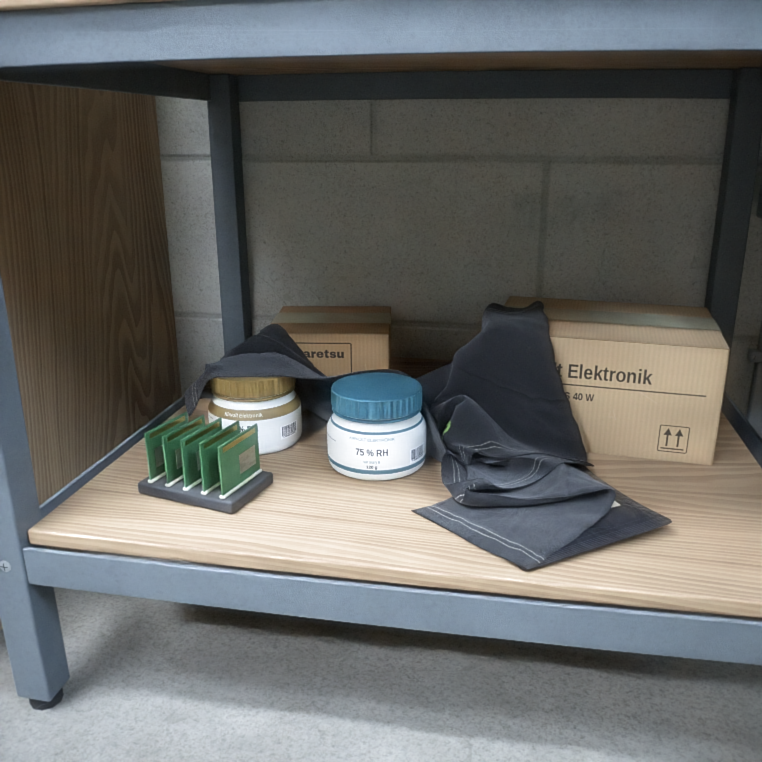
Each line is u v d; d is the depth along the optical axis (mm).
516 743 549
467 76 829
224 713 578
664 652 461
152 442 576
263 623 688
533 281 896
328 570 494
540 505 538
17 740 549
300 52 388
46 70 562
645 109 814
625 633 462
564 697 594
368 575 489
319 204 913
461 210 885
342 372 775
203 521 544
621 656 641
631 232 857
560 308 735
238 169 897
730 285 824
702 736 552
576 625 466
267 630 678
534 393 633
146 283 912
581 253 875
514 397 648
